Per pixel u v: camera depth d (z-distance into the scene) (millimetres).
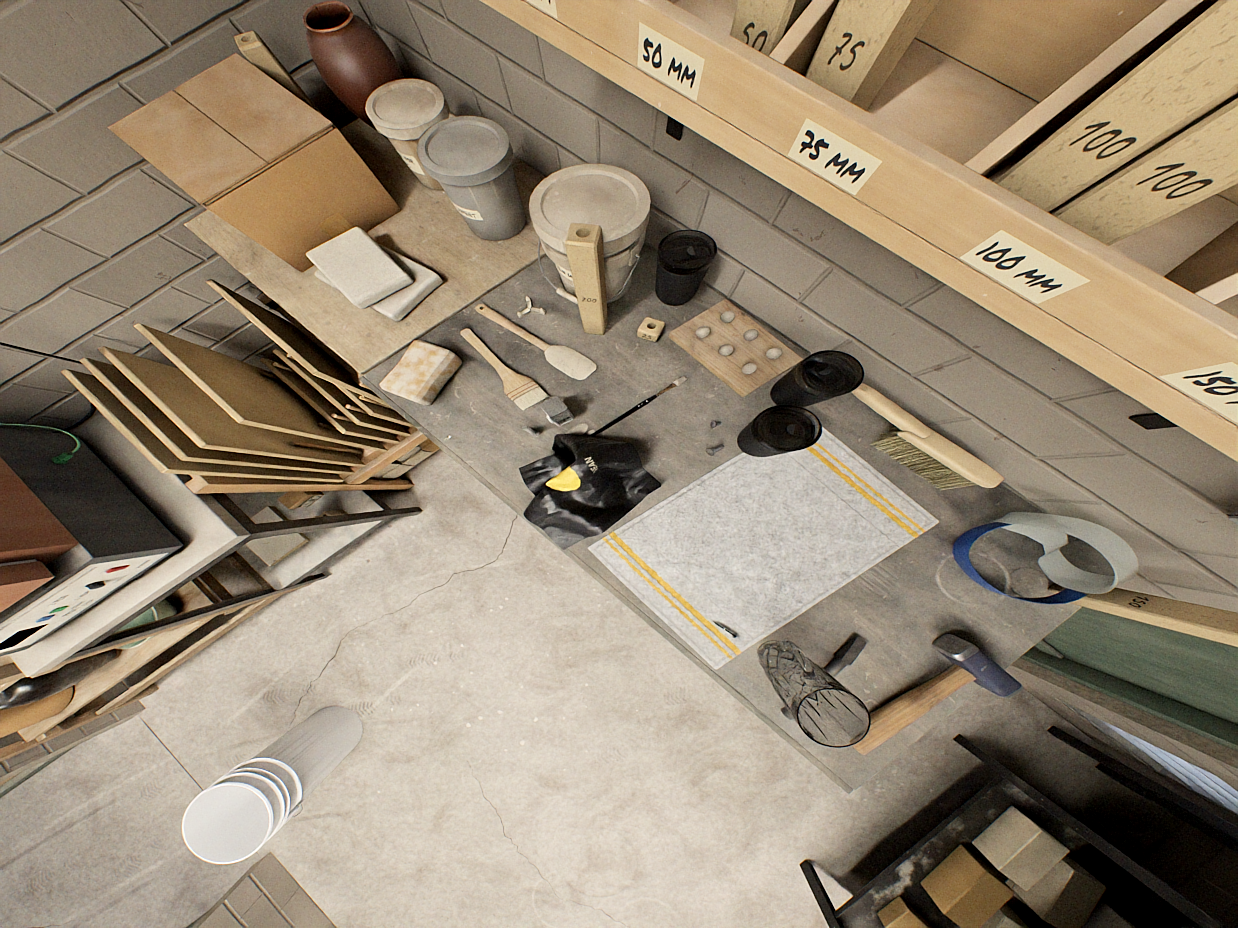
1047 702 1173
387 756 1268
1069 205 155
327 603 1361
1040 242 157
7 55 397
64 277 570
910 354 399
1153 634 657
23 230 506
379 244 540
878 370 450
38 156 463
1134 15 159
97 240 557
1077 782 1172
